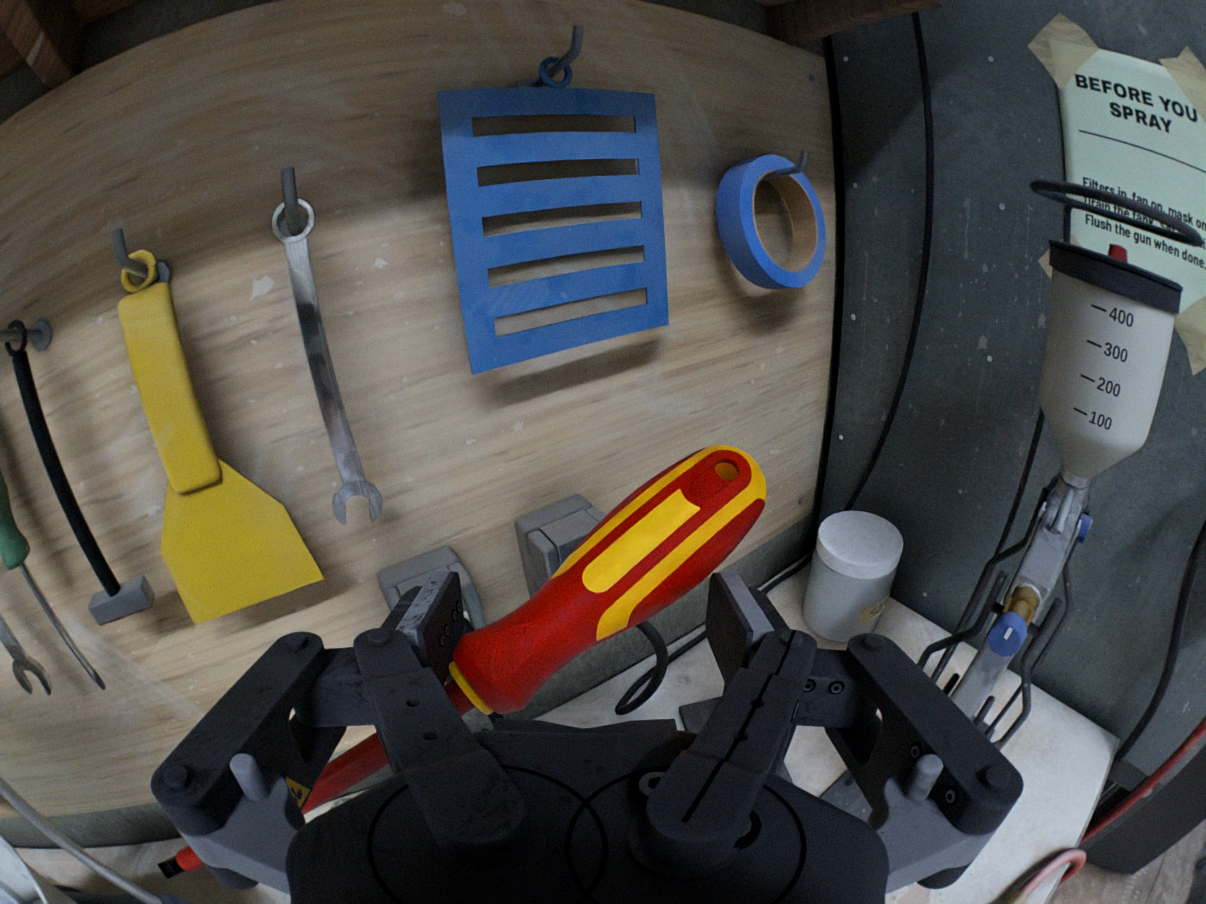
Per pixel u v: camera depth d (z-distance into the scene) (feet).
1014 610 0.540
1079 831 0.577
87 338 0.514
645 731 0.254
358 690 0.302
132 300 0.478
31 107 0.242
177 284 0.599
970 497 1.322
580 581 0.425
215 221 0.602
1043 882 0.510
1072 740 0.864
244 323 0.696
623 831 0.179
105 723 0.648
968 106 0.890
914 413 1.441
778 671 0.294
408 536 1.014
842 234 1.544
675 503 0.449
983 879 0.629
